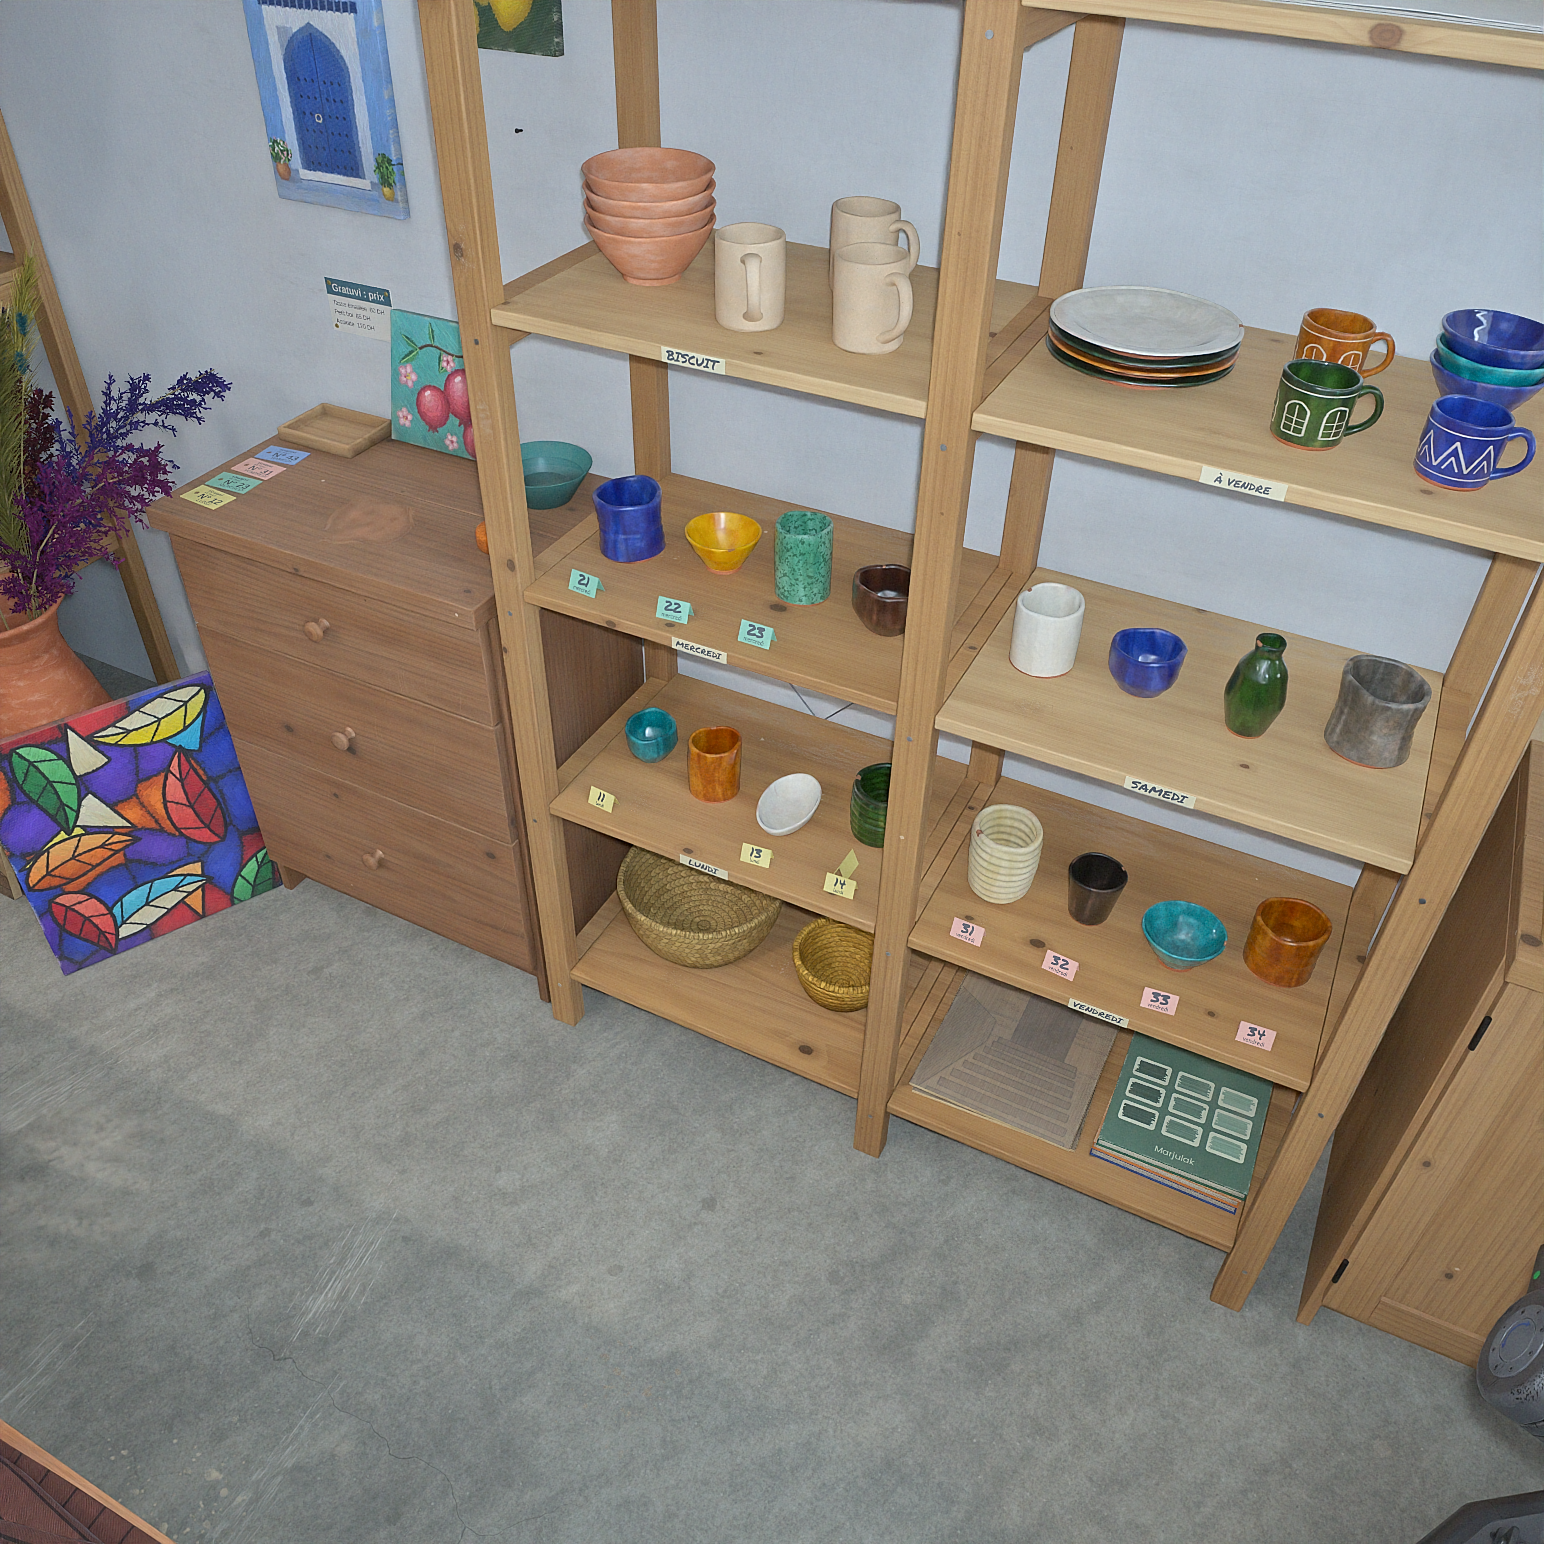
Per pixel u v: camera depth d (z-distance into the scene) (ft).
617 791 6.197
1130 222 4.640
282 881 7.995
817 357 4.304
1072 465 5.287
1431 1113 4.765
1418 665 5.091
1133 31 4.281
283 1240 6.126
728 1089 6.860
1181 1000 5.252
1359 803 4.405
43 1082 6.791
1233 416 4.012
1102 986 5.304
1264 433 3.922
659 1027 7.173
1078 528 5.437
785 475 5.961
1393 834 4.285
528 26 5.187
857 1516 5.225
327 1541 5.103
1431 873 4.157
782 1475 5.346
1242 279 4.576
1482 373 3.839
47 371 8.044
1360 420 4.014
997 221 3.654
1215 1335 5.841
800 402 5.703
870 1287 6.006
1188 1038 5.101
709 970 6.895
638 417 5.990
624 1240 6.170
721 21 4.891
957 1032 6.551
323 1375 5.628
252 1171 6.412
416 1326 5.814
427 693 6.056
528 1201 6.321
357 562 5.767
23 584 6.472
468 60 4.121
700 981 6.835
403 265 6.271
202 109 6.279
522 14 5.169
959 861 5.864
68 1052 6.948
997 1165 6.526
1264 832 5.874
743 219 5.324
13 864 6.943
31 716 6.797
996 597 5.384
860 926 5.597
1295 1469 5.381
